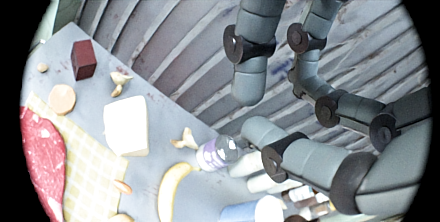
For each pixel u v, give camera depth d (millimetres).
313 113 703
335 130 757
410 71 460
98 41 563
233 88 83
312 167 51
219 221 428
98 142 310
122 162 332
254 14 57
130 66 609
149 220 312
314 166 50
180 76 656
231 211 425
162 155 414
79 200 225
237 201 509
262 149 74
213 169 471
